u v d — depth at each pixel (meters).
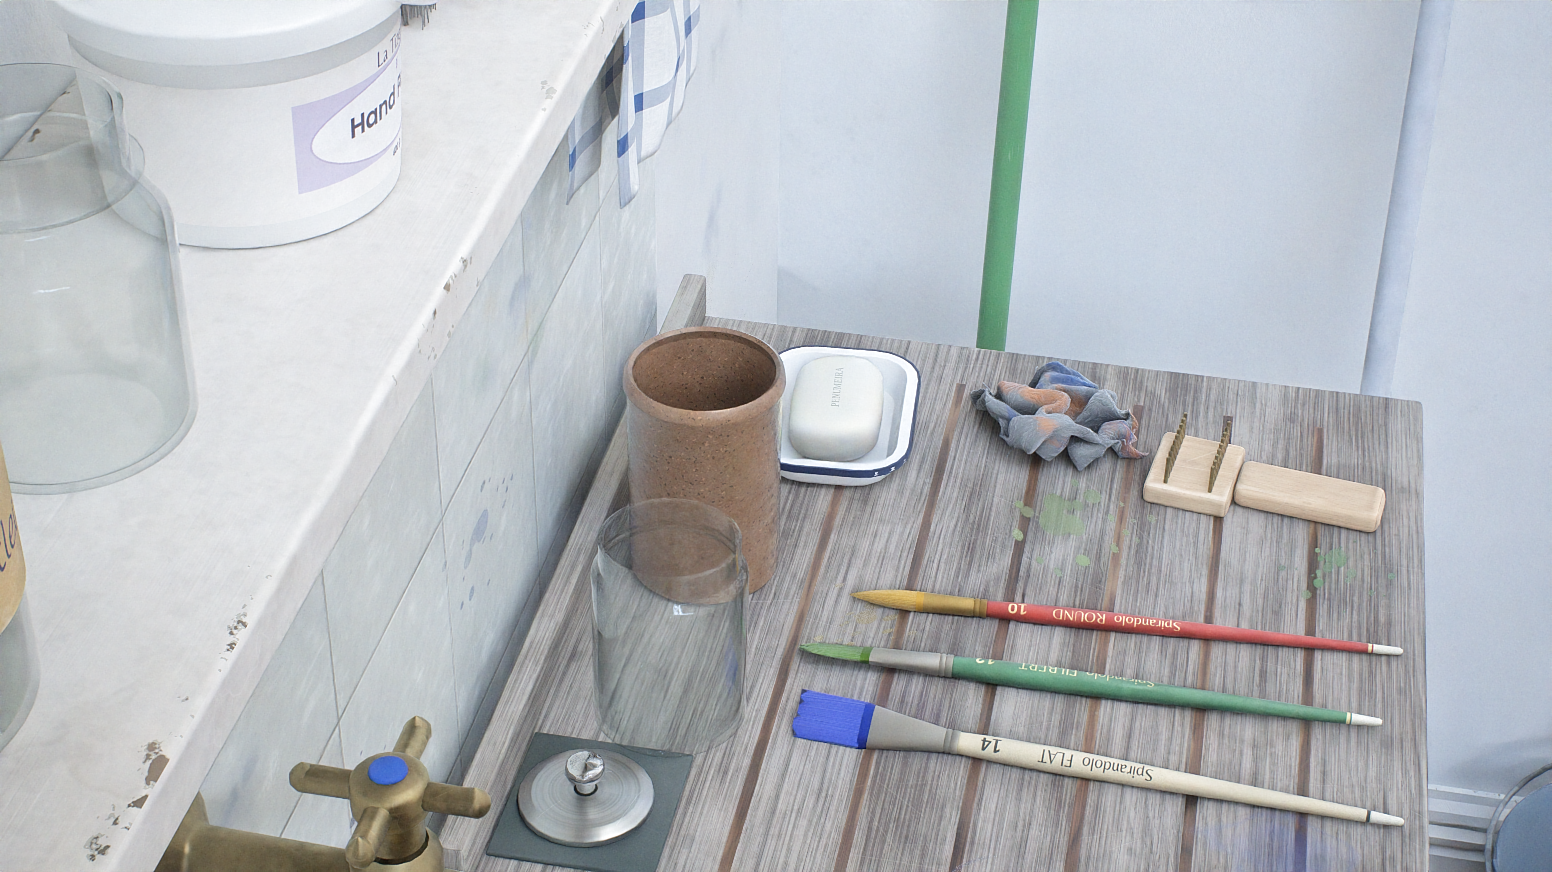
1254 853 1.262
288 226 0.710
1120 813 1.283
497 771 1.259
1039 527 1.476
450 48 0.814
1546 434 2.145
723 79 1.850
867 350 1.588
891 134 2.102
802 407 1.517
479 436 1.273
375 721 1.159
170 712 0.554
